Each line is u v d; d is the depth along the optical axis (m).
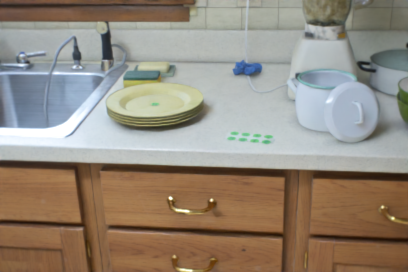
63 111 1.660
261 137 1.175
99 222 1.274
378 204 1.149
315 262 1.227
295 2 1.601
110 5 1.664
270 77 1.545
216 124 1.246
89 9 1.675
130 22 1.681
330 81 1.270
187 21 1.656
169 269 1.281
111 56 1.625
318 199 1.161
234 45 1.659
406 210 1.147
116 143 1.165
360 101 1.124
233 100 1.385
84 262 1.302
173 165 1.191
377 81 1.415
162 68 1.573
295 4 1.603
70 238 1.277
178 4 1.640
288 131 1.202
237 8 1.627
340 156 1.093
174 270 1.281
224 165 1.131
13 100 1.666
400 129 1.198
